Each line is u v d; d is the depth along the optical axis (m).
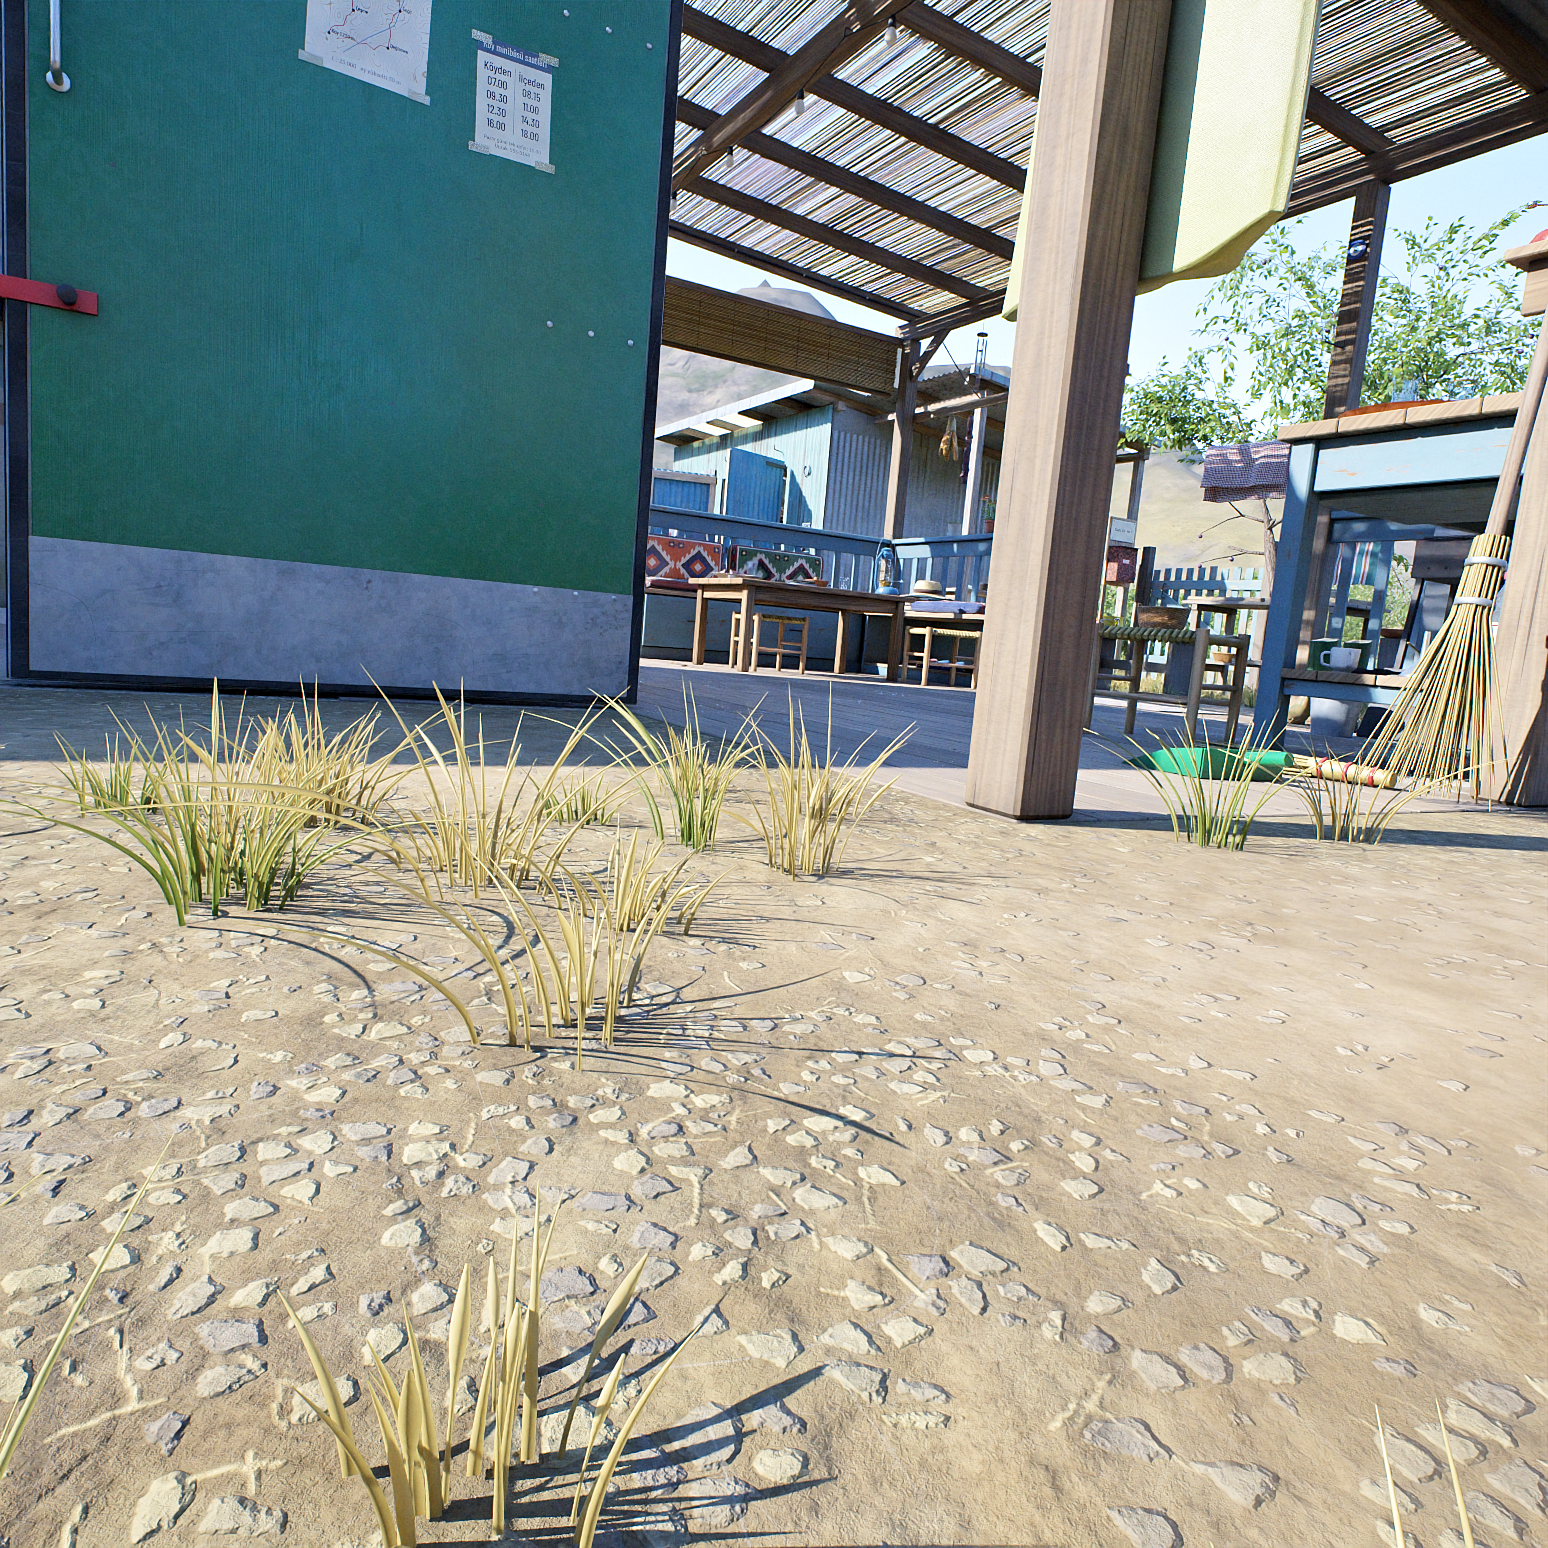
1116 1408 0.277
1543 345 1.722
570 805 1.015
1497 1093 0.518
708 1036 0.506
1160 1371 0.293
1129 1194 0.389
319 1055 0.448
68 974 0.515
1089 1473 0.254
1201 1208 0.383
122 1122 0.379
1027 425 1.210
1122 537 10.352
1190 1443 0.266
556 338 2.144
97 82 1.706
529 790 1.167
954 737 2.318
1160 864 1.045
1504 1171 0.434
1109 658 7.408
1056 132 1.174
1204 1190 0.397
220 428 1.868
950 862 0.968
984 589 9.750
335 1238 0.321
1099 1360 0.295
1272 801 1.629
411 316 1.999
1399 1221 0.386
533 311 2.113
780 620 5.272
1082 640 1.231
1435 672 1.762
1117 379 1.196
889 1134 0.420
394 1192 0.349
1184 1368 0.295
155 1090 0.405
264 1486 0.230
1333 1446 0.269
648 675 3.942
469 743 1.530
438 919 0.657
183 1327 0.277
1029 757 1.217
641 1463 0.245
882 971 0.629
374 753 1.349
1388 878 1.074
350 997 0.517
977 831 1.147
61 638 1.795
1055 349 1.172
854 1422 0.264
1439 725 1.743
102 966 0.530
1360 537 4.352
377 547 2.031
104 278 1.750
